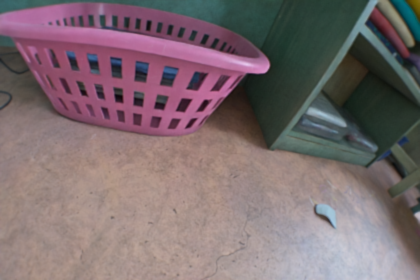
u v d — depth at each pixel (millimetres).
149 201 230
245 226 246
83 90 308
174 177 274
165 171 277
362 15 173
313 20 286
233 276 184
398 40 216
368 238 282
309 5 296
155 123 349
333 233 274
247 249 218
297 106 325
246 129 441
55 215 161
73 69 244
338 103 705
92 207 192
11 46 399
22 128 220
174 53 163
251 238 233
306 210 302
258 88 514
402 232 326
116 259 158
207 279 173
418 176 366
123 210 207
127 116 269
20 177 168
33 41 138
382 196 437
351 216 323
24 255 111
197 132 373
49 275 111
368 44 232
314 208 312
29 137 216
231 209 262
